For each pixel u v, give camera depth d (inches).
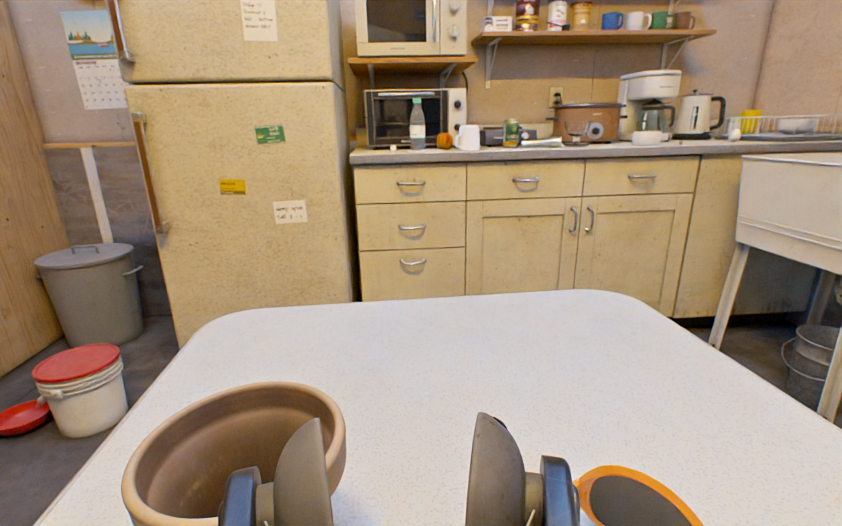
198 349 21.62
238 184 63.34
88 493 13.15
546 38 81.56
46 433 60.36
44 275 77.41
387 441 15.03
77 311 79.29
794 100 85.70
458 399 17.23
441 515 12.14
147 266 94.45
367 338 22.34
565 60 89.37
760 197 65.10
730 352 77.14
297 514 3.68
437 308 25.79
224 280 67.65
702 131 85.11
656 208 74.78
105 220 90.77
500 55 88.10
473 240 73.95
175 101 59.37
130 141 87.59
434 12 69.03
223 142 61.46
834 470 13.37
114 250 84.49
